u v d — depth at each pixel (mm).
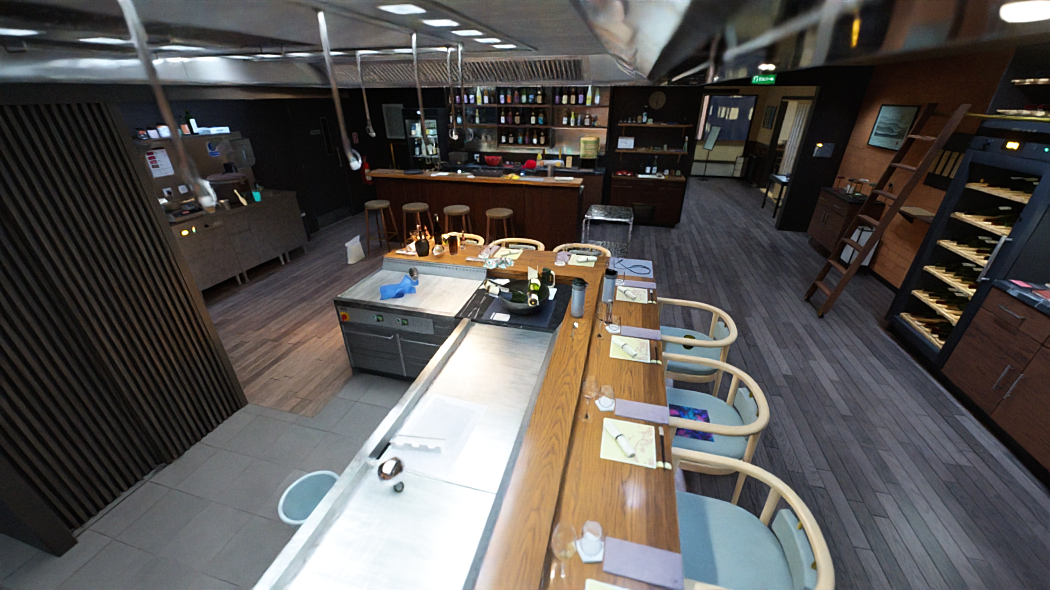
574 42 1834
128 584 1773
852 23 386
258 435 2571
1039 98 2725
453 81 2855
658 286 4580
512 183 4914
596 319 2468
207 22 1017
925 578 1792
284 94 2841
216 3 924
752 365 3237
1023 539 1944
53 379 1855
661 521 1295
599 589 1104
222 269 4353
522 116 6697
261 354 3381
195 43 1367
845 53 655
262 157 5342
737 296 4350
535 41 1769
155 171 4132
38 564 1844
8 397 1718
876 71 5209
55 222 1753
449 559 1239
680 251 5605
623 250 4399
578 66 2491
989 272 2676
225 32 1197
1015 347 2452
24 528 1786
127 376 2091
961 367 2820
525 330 2453
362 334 2818
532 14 1179
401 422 1799
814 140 5812
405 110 6641
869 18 360
